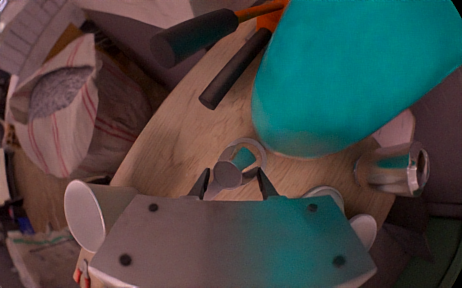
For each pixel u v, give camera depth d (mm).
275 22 190
